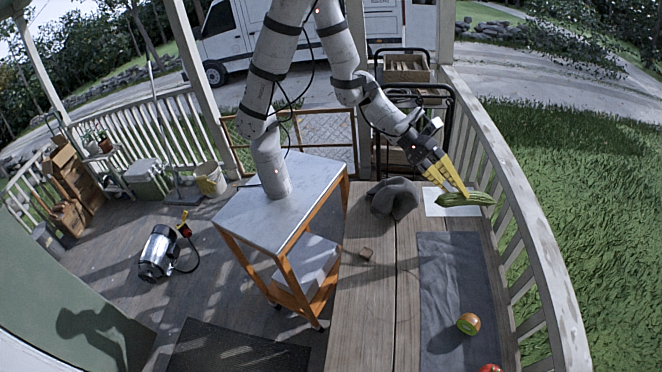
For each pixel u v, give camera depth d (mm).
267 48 506
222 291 1494
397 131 541
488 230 677
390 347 504
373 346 511
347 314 575
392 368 507
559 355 319
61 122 1852
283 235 770
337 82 594
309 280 1151
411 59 1315
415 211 770
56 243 1759
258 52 522
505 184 659
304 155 1045
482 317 508
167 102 1830
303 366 1133
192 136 2041
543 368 373
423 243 684
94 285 1565
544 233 503
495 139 784
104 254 1801
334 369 485
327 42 519
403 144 597
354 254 693
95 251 1837
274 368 1133
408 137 585
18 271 533
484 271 591
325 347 1201
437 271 617
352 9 1226
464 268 608
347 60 548
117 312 1028
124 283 1573
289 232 776
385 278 630
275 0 427
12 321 453
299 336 1257
